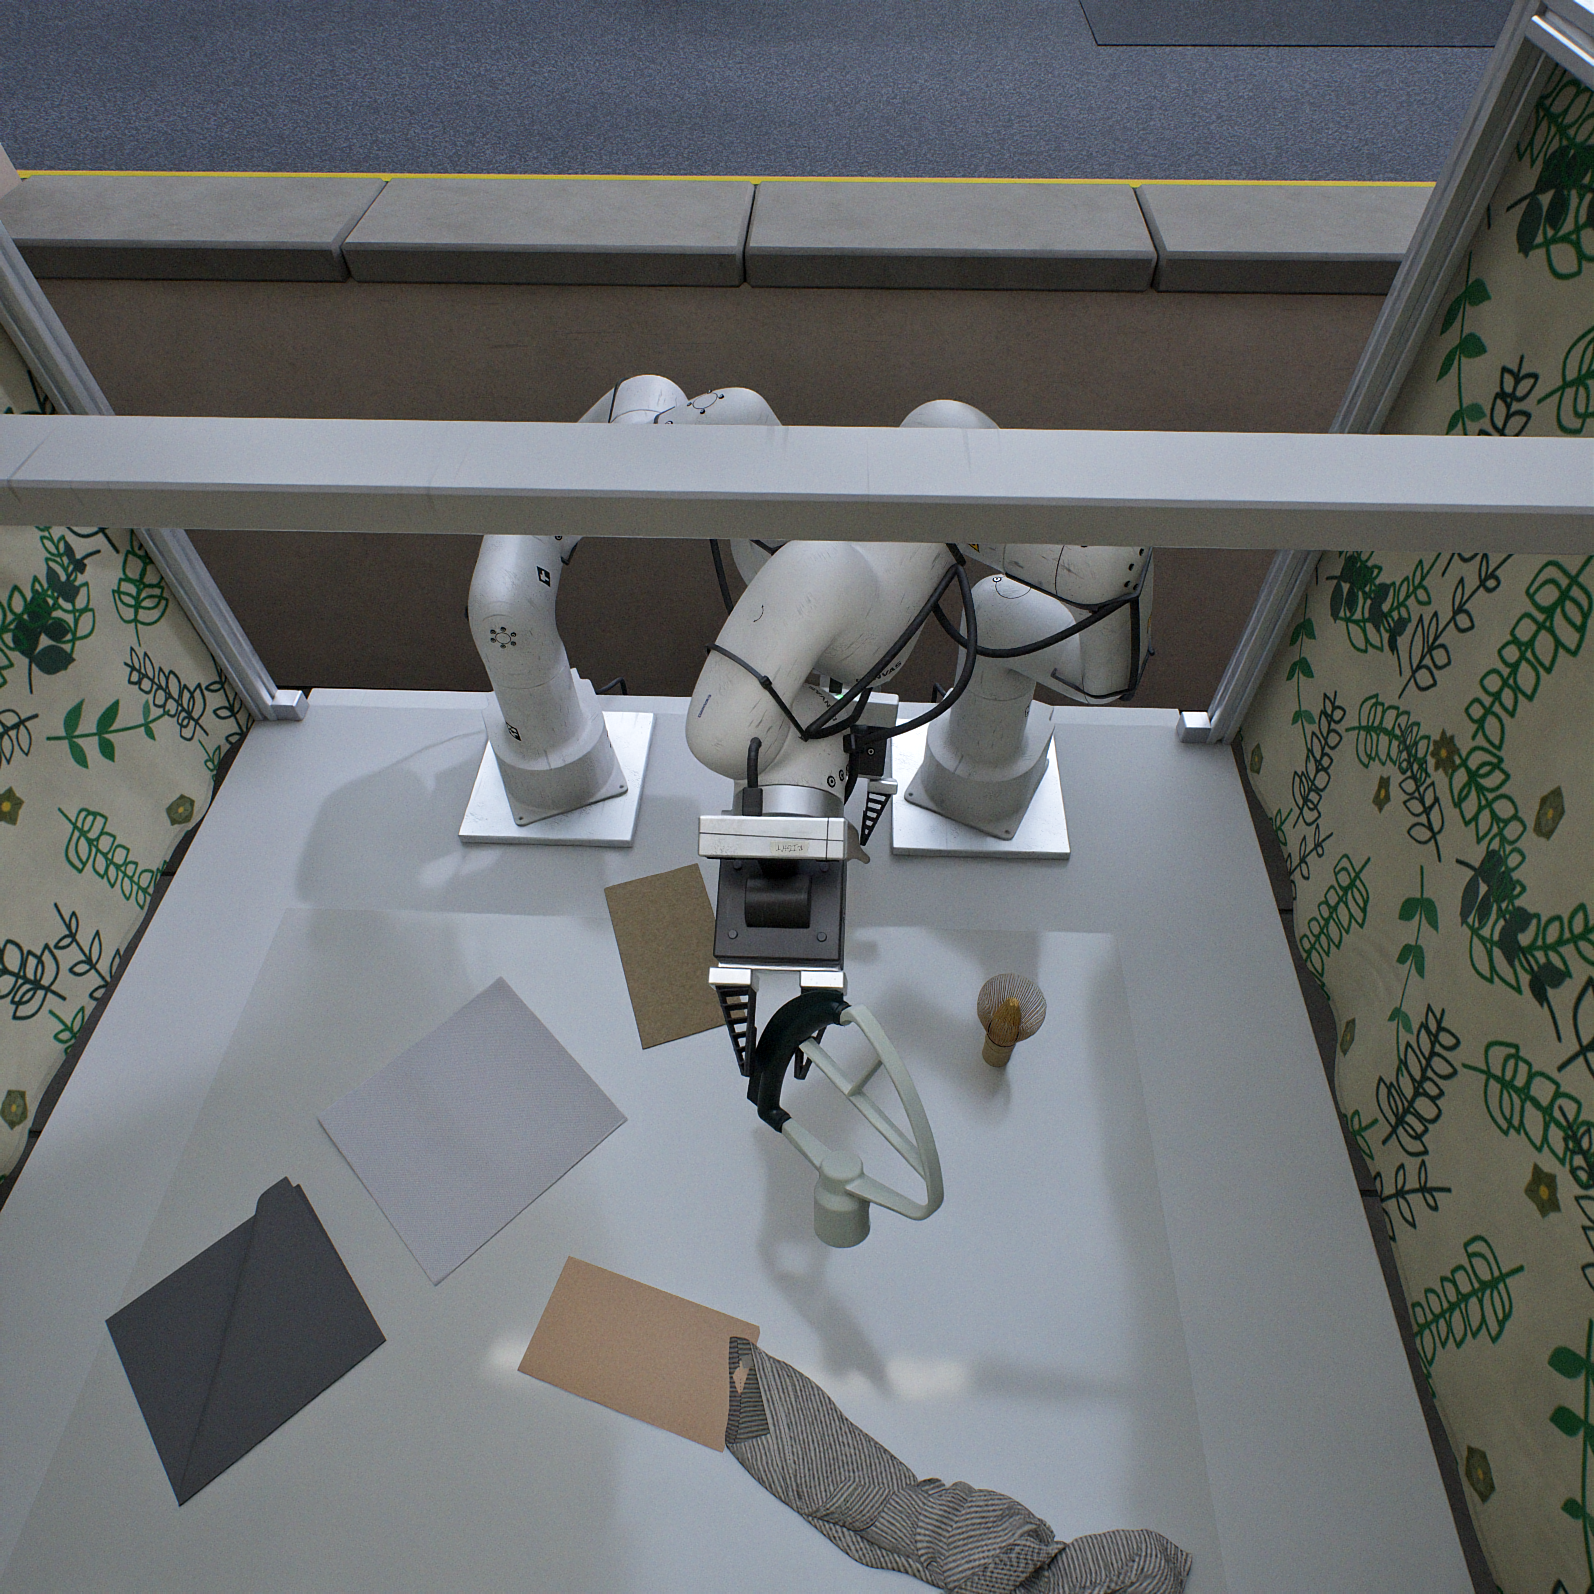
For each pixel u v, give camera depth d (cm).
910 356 161.5
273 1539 73.4
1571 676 66.3
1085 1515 73.8
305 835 113.0
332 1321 81.5
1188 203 155.6
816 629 64.0
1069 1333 81.2
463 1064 95.4
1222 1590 71.0
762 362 163.4
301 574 202.5
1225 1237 85.7
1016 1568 69.7
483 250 149.4
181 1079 95.3
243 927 105.6
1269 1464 75.7
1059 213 153.8
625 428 30.1
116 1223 87.3
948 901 106.8
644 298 156.3
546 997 100.1
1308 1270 84.0
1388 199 155.8
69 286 159.0
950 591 198.2
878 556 66.7
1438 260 77.4
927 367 162.8
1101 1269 84.1
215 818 114.6
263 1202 85.7
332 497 28.6
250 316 161.4
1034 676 93.3
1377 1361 79.8
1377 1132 87.3
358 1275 84.4
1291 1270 84.0
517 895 107.8
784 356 162.5
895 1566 71.3
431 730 122.6
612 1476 75.5
